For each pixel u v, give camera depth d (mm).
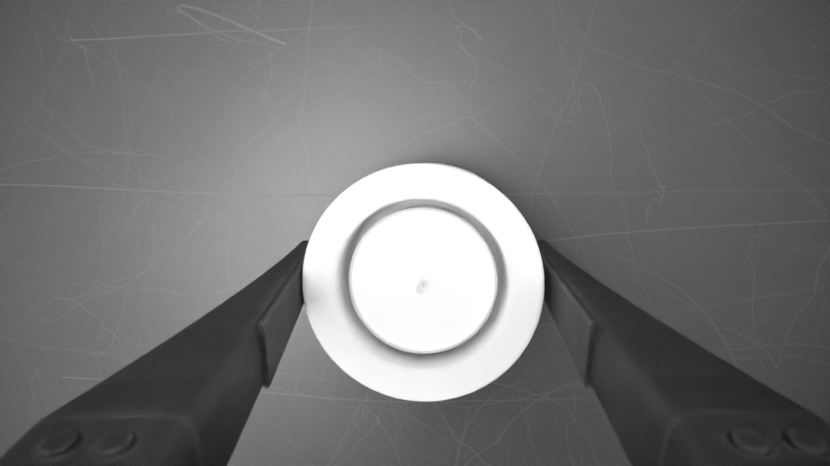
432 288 134
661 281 157
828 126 148
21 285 174
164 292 171
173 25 160
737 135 151
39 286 174
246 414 93
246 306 106
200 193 166
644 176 154
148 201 167
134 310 172
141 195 167
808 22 146
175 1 159
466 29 153
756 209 153
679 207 154
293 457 174
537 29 152
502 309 133
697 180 153
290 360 170
